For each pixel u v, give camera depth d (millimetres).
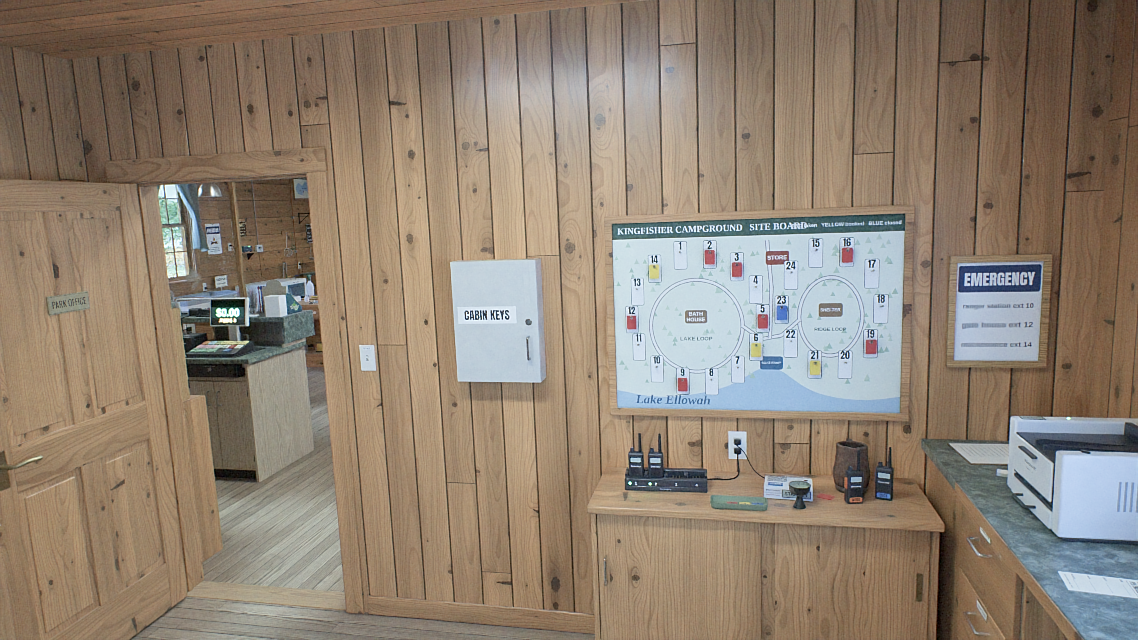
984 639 2123
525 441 3123
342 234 3160
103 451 3131
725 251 2810
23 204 2777
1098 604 1614
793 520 2501
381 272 3147
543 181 2936
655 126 2810
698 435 2957
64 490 2944
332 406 3278
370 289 3171
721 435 2937
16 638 2726
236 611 3479
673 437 2980
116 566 3205
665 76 2774
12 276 2734
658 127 2808
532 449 3121
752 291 2811
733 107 2738
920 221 2660
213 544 4082
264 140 3172
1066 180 2540
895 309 2710
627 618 2715
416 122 3012
